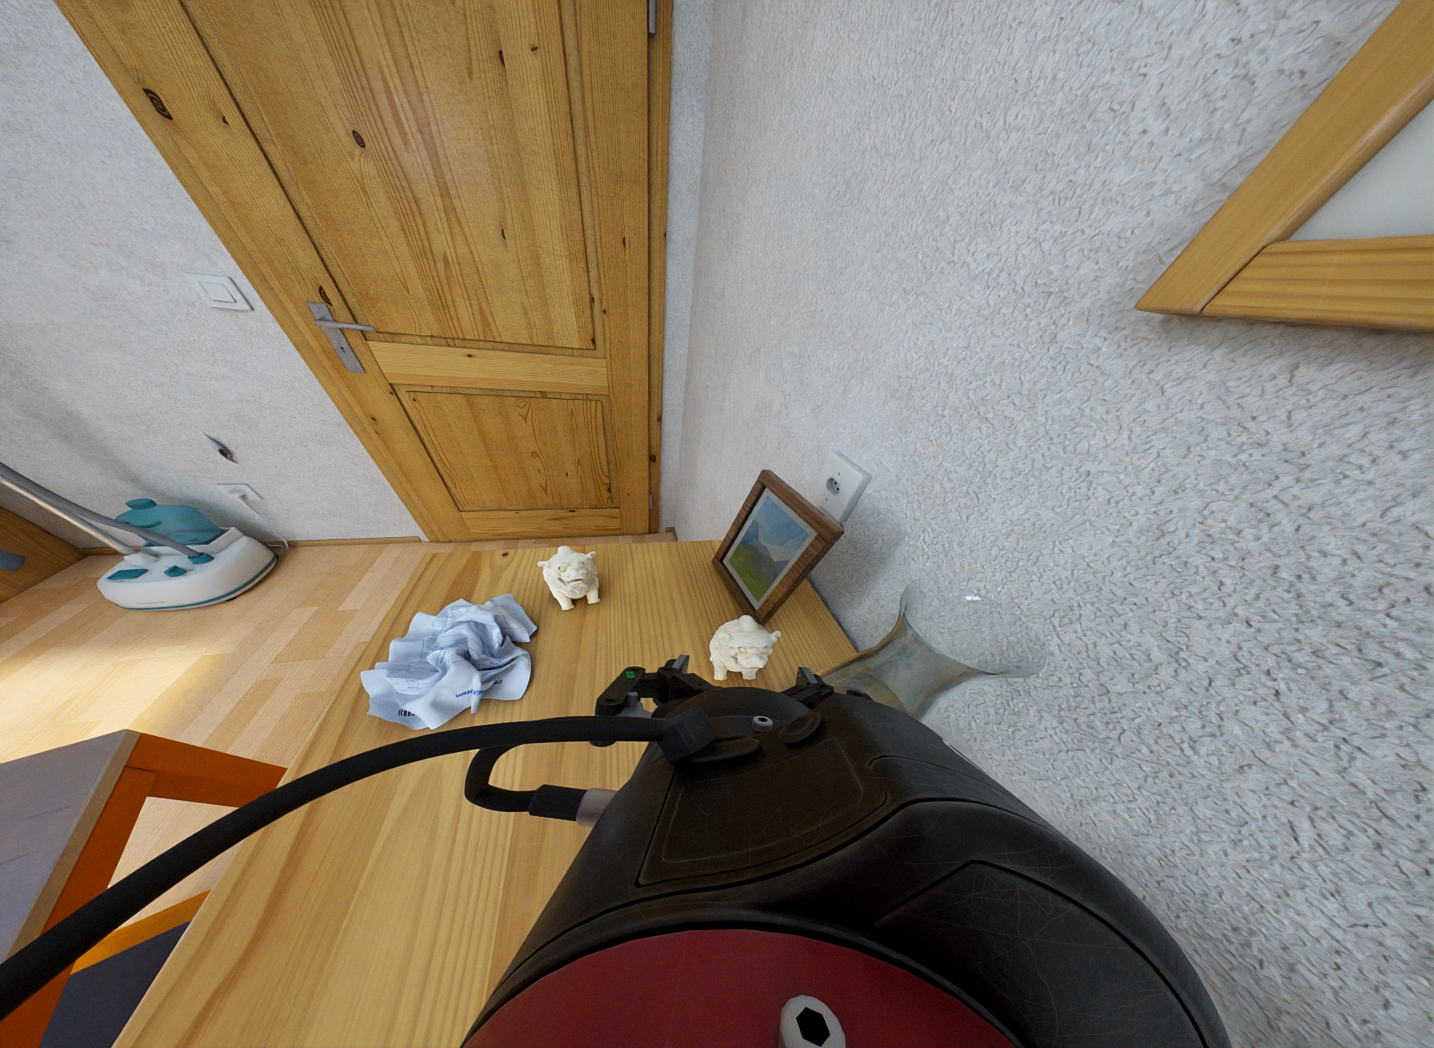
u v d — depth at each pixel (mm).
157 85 679
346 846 242
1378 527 134
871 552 409
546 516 1661
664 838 64
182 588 1168
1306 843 154
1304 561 149
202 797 394
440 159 814
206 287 902
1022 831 50
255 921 211
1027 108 230
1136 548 197
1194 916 187
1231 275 146
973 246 270
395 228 881
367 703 318
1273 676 158
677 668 230
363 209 847
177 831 786
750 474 760
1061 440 226
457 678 307
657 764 95
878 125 348
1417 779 131
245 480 1292
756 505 442
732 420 845
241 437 1184
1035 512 244
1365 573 137
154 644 1123
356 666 345
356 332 1016
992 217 255
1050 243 224
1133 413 194
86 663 1054
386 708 309
